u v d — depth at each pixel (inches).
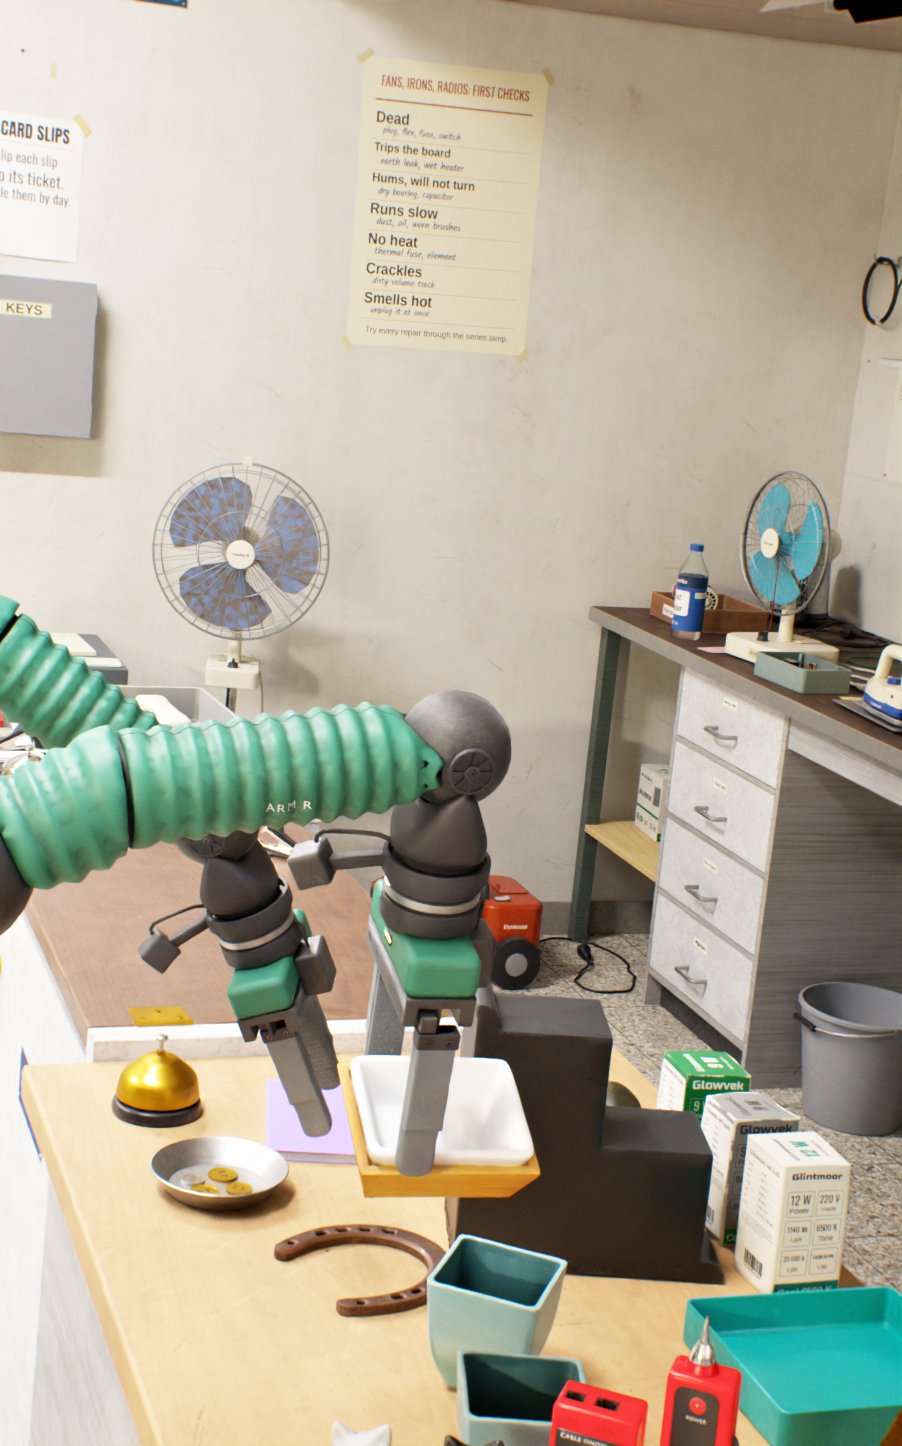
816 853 183.19
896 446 213.23
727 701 189.86
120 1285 68.44
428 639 212.25
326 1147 79.05
